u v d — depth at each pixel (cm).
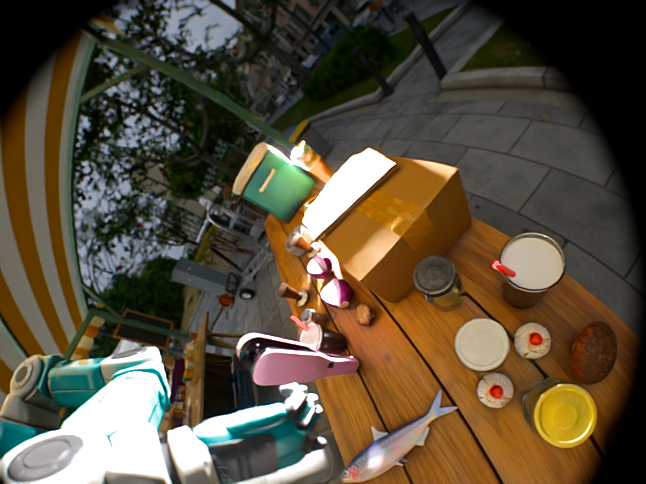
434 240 25.4
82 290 131.1
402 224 23.2
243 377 171.6
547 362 13.0
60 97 37.4
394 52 186.2
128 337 169.4
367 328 37.5
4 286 45.6
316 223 38.3
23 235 52.7
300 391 12.6
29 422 10.4
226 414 183.0
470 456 16.1
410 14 61.8
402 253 25.3
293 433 9.9
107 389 11.0
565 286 12.8
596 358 6.9
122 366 16.3
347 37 165.7
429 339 27.1
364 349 36.5
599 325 7.4
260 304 275.3
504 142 69.0
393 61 182.0
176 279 349.2
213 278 391.6
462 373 21.4
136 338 175.6
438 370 24.3
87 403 8.4
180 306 1194.5
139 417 9.7
